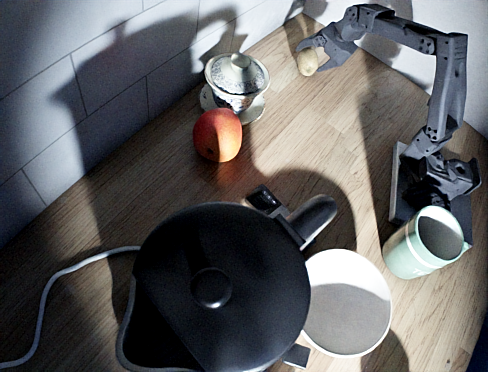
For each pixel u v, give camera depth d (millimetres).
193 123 551
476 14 520
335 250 417
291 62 663
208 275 196
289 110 598
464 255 513
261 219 243
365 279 427
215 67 506
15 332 362
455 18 554
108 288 410
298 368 398
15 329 364
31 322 372
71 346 369
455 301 471
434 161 476
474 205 567
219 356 194
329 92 638
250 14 576
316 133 582
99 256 421
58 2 267
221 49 577
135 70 426
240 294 211
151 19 386
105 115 434
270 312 210
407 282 475
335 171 550
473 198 575
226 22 531
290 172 535
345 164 560
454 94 411
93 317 390
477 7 509
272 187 517
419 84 701
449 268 497
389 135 611
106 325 388
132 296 211
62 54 312
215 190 499
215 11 484
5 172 340
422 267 422
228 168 521
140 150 512
